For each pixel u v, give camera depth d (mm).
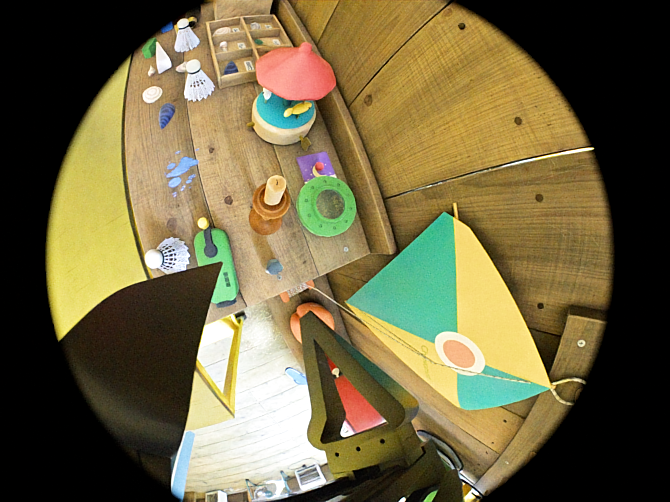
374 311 418
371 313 438
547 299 121
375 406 61
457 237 200
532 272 135
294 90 180
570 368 78
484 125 128
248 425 992
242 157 293
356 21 158
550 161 84
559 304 107
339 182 276
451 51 104
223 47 225
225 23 205
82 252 178
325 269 364
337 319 870
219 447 894
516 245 147
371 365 82
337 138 330
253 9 203
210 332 728
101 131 165
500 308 158
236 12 193
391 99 210
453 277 212
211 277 57
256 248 314
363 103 258
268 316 1045
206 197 276
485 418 224
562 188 83
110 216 207
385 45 158
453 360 241
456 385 246
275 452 1069
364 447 53
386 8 112
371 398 64
